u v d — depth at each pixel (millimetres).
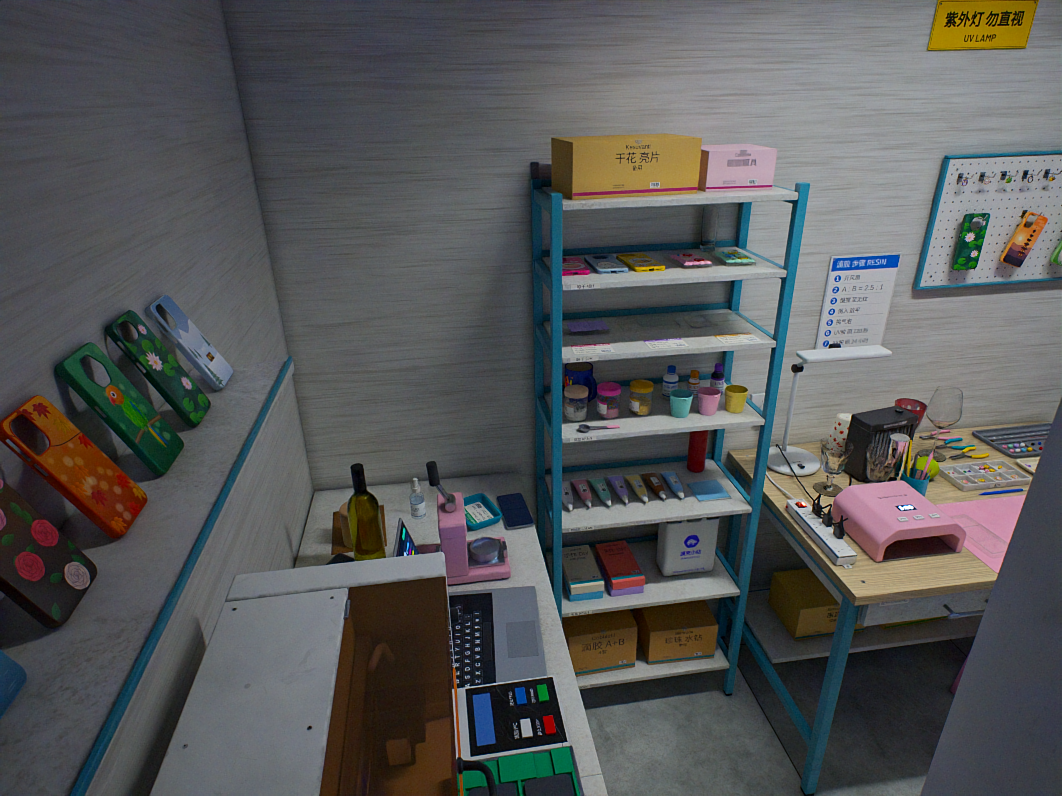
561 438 1686
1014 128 1844
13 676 492
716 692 2206
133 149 941
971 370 2163
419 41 1534
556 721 1114
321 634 899
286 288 1718
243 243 1451
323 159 1606
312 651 872
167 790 702
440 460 1998
